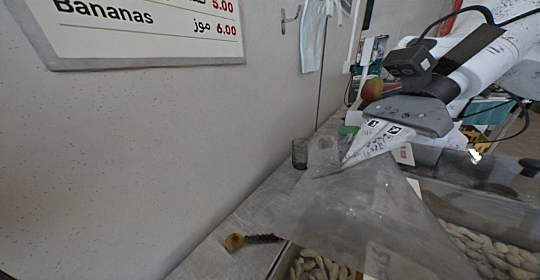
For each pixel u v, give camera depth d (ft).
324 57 2.371
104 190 0.646
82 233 0.621
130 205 0.734
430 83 0.697
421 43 0.657
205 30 0.809
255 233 1.082
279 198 1.352
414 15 6.596
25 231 0.509
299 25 1.582
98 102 0.575
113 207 0.683
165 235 0.915
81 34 0.496
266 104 1.433
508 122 4.196
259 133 1.448
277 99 1.566
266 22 1.188
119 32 0.563
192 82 0.838
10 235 0.488
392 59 0.684
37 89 0.467
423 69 0.634
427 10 6.330
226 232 1.109
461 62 0.626
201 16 0.777
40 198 0.518
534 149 5.956
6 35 0.412
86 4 0.491
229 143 1.165
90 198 0.617
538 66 0.608
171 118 0.793
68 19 0.471
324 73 2.539
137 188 0.742
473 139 5.489
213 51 0.871
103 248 0.688
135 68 0.637
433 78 0.697
